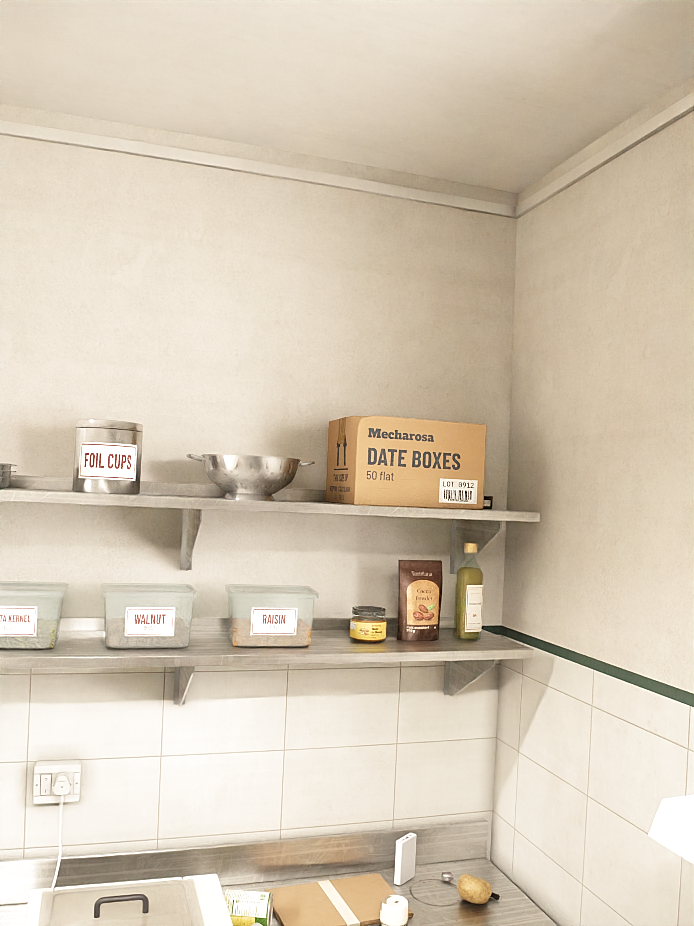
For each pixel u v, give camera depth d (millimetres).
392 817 1993
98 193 1801
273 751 1901
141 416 1822
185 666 1730
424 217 2053
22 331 1745
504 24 1365
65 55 1528
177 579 1840
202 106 1725
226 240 1891
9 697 1720
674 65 1460
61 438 1767
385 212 2020
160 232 1843
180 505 1567
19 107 1750
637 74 1501
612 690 1631
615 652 1631
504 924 1722
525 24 1361
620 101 1610
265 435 1912
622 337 1669
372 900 1785
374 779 1980
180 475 1847
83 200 1790
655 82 1526
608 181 1742
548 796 1832
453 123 1753
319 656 1649
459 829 2031
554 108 1658
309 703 1932
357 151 1926
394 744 1998
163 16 1387
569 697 1778
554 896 1778
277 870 1881
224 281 1888
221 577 1872
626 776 1569
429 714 2029
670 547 1492
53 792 1708
